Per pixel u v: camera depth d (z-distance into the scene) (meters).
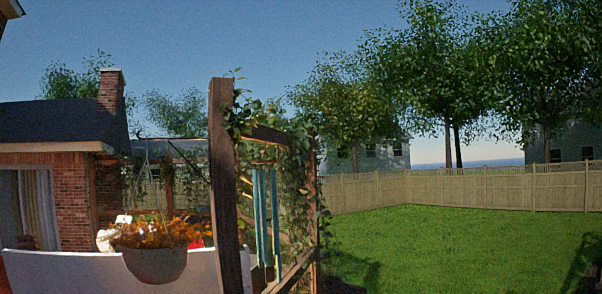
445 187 11.801
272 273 1.501
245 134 1.301
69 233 4.067
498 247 5.231
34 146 3.518
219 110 1.086
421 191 13.139
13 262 0.829
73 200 4.187
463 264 4.677
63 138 3.861
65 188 4.125
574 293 2.137
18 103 4.953
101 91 5.383
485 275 3.882
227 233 1.062
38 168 3.905
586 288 2.040
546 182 7.300
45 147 3.634
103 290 1.079
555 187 6.915
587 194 5.599
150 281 0.860
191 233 1.019
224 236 1.056
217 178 1.064
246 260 1.448
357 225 9.728
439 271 4.618
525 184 8.153
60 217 4.010
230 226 1.071
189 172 4.819
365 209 12.829
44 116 4.543
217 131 1.077
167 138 1.024
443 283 4.087
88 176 4.306
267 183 3.444
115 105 5.538
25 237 2.570
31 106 4.932
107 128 4.632
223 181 1.074
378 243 7.190
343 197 12.336
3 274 2.504
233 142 1.104
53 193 4.007
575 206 6.050
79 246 4.135
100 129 4.527
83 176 4.330
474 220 8.253
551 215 6.499
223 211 1.064
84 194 4.309
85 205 4.271
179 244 0.878
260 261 1.485
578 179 6.028
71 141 3.897
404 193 13.980
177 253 0.909
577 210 5.940
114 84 5.534
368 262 5.769
